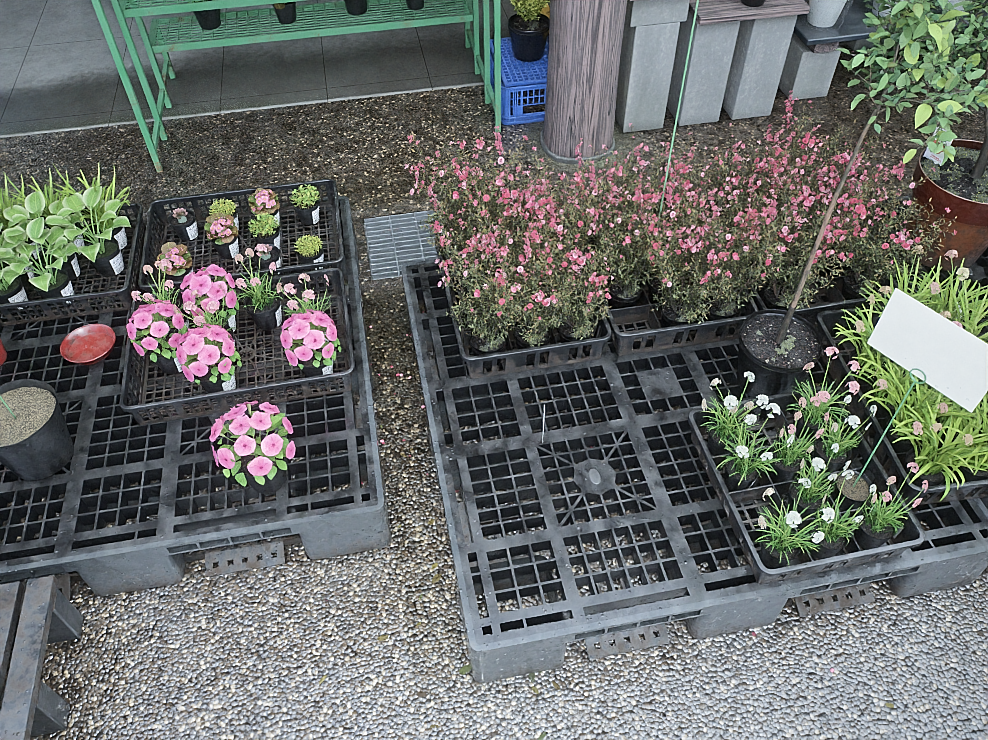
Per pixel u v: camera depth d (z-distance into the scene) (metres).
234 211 2.239
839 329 1.844
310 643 1.667
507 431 1.857
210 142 2.888
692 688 1.597
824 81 2.991
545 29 2.843
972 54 1.957
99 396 1.905
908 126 2.901
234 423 1.589
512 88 2.832
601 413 1.877
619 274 1.958
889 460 1.715
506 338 1.903
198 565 1.787
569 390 1.929
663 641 1.654
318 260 2.145
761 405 1.780
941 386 1.359
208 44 2.917
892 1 1.232
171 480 1.746
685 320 1.949
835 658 1.634
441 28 3.438
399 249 2.507
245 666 1.637
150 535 1.685
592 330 1.832
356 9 3.004
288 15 2.959
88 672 1.633
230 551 1.786
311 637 1.676
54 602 1.588
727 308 1.973
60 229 2.029
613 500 1.885
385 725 1.558
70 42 3.395
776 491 1.652
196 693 1.603
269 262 2.117
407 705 1.582
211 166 2.789
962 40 1.203
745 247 1.788
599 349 1.928
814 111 2.974
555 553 1.620
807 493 1.613
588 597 1.557
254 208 2.225
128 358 1.876
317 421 1.893
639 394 1.923
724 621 1.616
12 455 1.648
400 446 1.993
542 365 1.937
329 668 1.632
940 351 1.327
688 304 1.907
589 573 1.590
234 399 1.839
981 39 1.830
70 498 1.719
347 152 2.837
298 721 1.565
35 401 1.713
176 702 1.592
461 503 1.861
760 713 1.564
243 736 1.548
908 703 1.573
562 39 2.481
